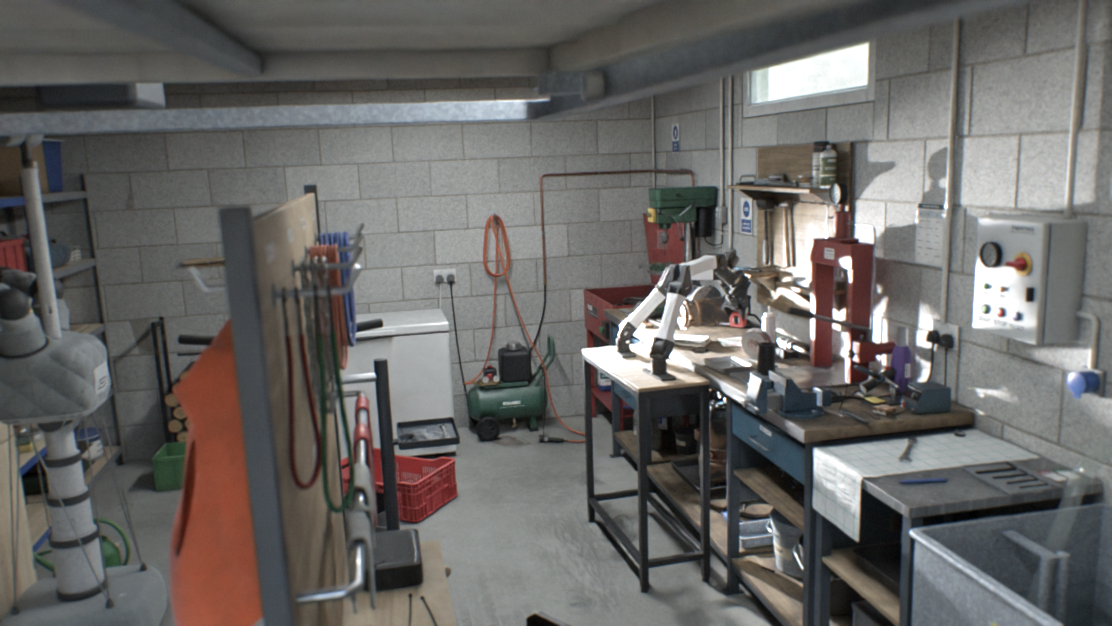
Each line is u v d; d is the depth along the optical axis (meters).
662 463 4.562
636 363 3.772
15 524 3.463
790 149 3.898
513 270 5.734
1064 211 2.357
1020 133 2.551
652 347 3.545
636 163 5.786
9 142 2.959
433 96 5.433
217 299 5.372
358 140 5.385
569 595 3.533
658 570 3.717
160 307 5.309
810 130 3.747
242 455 1.154
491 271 5.704
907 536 2.258
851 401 3.003
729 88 4.488
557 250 5.774
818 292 3.394
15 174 4.246
